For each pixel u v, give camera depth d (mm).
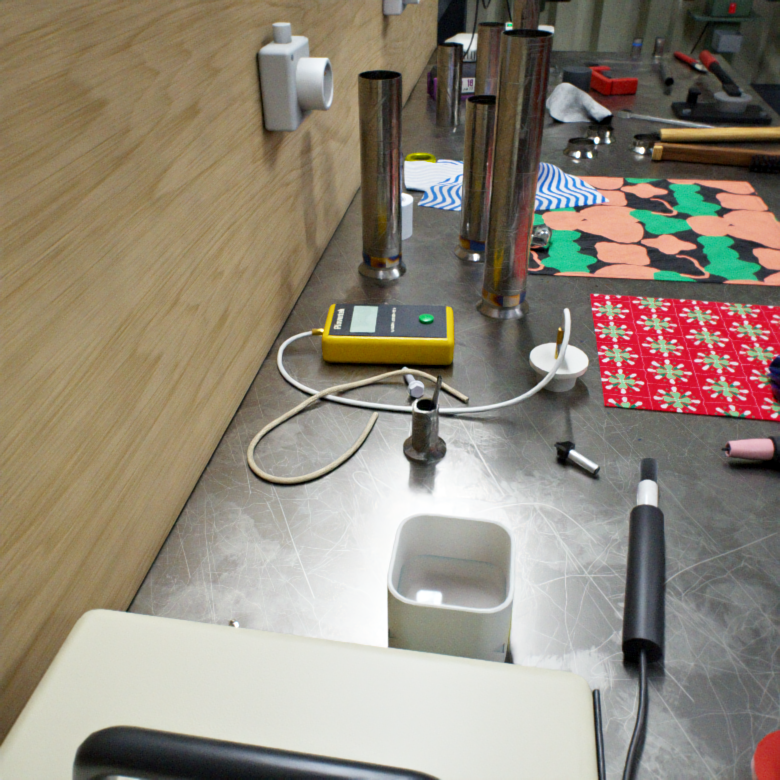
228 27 625
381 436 697
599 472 654
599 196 1190
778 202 1170
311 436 697
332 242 1056
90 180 439
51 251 407
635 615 500
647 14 3289
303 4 831
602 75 1736
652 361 795
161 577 560
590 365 793
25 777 287
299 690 317
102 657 330
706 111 1558
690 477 648
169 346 565
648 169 1300
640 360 797
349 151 1132
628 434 697
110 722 305
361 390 758
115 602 515
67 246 421
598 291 930
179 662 328
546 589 548
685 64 1978
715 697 477
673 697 477
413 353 782
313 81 713
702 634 516
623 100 1681
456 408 732
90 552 475
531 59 716
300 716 307
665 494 630
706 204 1161
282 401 743
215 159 621
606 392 750
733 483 641
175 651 333
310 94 719
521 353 813
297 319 877
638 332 846
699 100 1677
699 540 587
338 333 783
